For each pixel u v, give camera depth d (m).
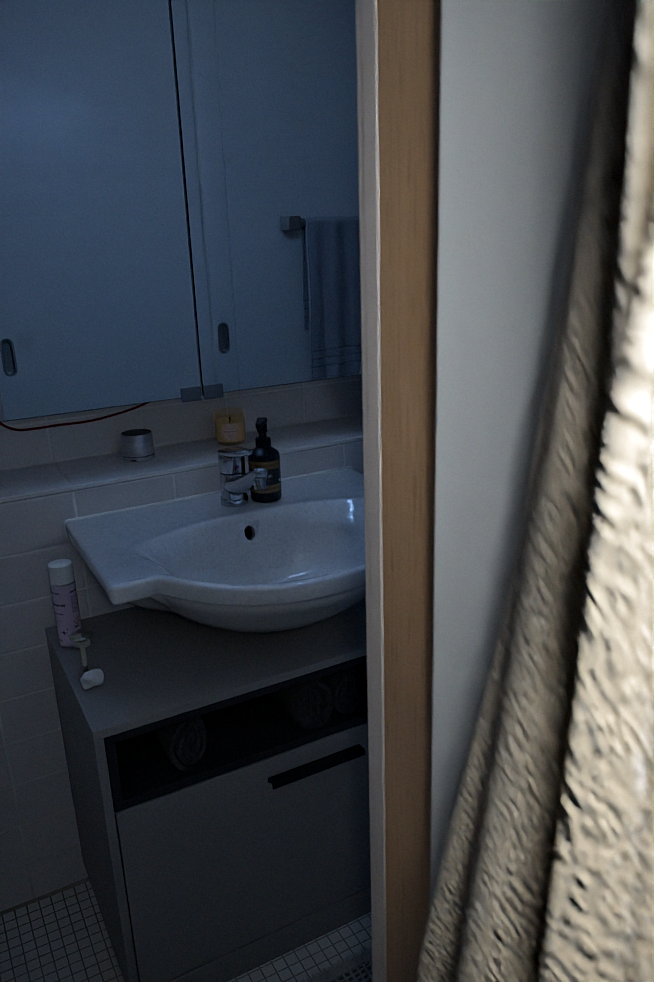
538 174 0.252
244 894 1.502
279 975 1.560
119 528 1.512
